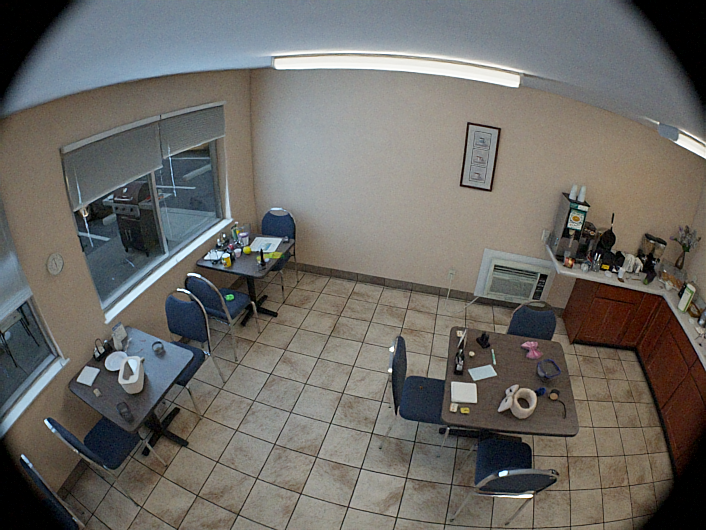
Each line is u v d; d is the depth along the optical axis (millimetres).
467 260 3801
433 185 3497
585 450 2154
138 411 1662
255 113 3590
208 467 2113
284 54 1614
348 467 2234
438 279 4022
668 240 2833
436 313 3827
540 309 3813
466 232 3645
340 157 3617
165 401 2583
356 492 2054
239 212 3871
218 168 3441
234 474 2098
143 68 1190
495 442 1903
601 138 2668
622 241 3084
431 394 2278
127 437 1748
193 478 2007
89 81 1040
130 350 2080
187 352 2137
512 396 1804
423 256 3932
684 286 2426
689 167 2332
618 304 2876
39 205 1418
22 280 1333
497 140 3039
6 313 1210
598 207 3023
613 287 2815
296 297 4007
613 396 2606
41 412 1462
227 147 3354
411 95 3089
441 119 3131
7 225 1174
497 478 1427
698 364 1777
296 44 1144
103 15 282
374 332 3537
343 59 1593
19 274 1309
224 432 2410
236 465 2167
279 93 3407
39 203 1415
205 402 2643
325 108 3380
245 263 3153
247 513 1839
